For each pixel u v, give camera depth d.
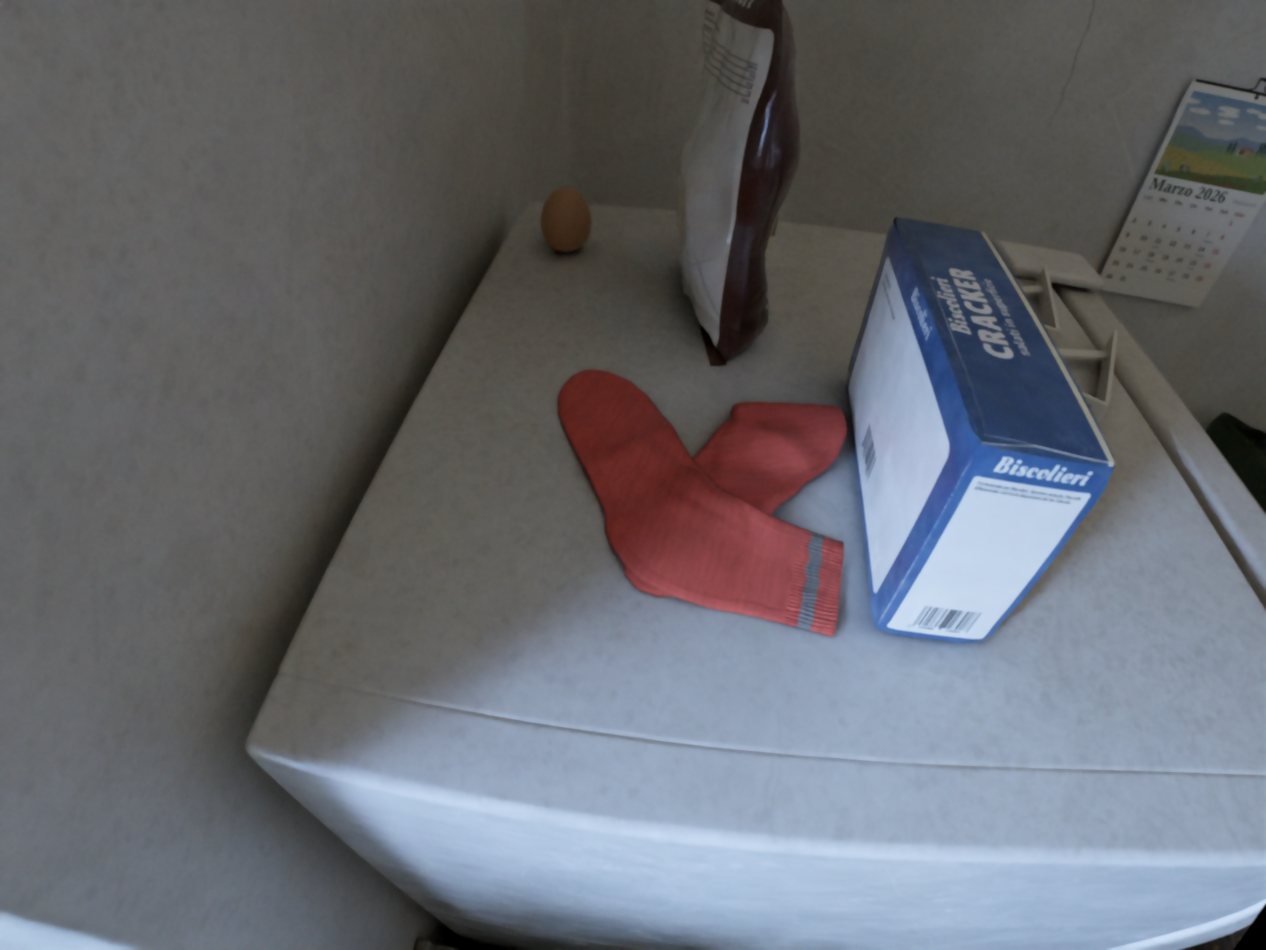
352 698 0.261
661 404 0.401
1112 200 0.815
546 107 0.788
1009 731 0.245
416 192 0.438
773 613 0.291
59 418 0.178
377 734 0.250
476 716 0.258
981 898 0.253
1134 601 0.289
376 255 0.387
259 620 0.301
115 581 0.208
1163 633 0.274
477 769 0.241
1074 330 0.478
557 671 0.273
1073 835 0.211
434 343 0.513
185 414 0.238
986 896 0.250
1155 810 0.214
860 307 0.489
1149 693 0.252
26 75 0.149
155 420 0.222
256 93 0.249
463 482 0.353
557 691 0.266
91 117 0.173
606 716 0.258
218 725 0.272
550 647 0.281
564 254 0.545
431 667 0.273
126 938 0.215
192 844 0.253
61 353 0.176
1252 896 0.232
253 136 0.253
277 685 0.264
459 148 0.503
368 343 0.393
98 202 0.182
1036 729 0.245
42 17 0.149
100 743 0.201
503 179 0.632
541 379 0.419
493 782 0.238
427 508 0.339
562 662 0.276
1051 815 0.218
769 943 0.388
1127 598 0.290
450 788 0.235
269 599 0.308
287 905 0.338
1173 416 0.405
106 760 0.203
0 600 0.162
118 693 0.210
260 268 0.274
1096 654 0.268
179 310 0.228
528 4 0.639
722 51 0.359
